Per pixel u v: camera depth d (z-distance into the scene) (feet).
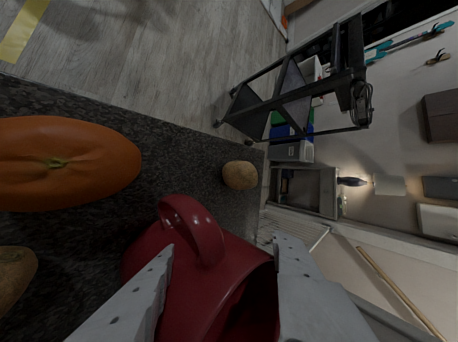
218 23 4.615
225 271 0.206
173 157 0.443
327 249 4.252
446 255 2.842
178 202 0.262
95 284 0.307
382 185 3.738
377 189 3.817
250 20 5.979
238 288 0.342
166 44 3.348
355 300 1.487
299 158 5.212
